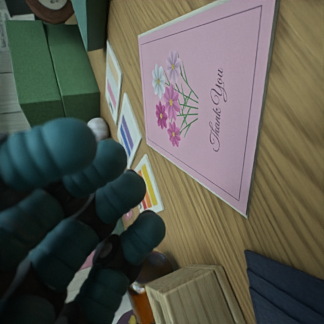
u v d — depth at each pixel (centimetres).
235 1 9.5
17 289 5.5
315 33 7.2
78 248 6.8
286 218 9.8
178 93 15.8
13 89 62.9
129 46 23.6
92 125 42.7
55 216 5.7
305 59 7.7
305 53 7.6
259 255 11.5
